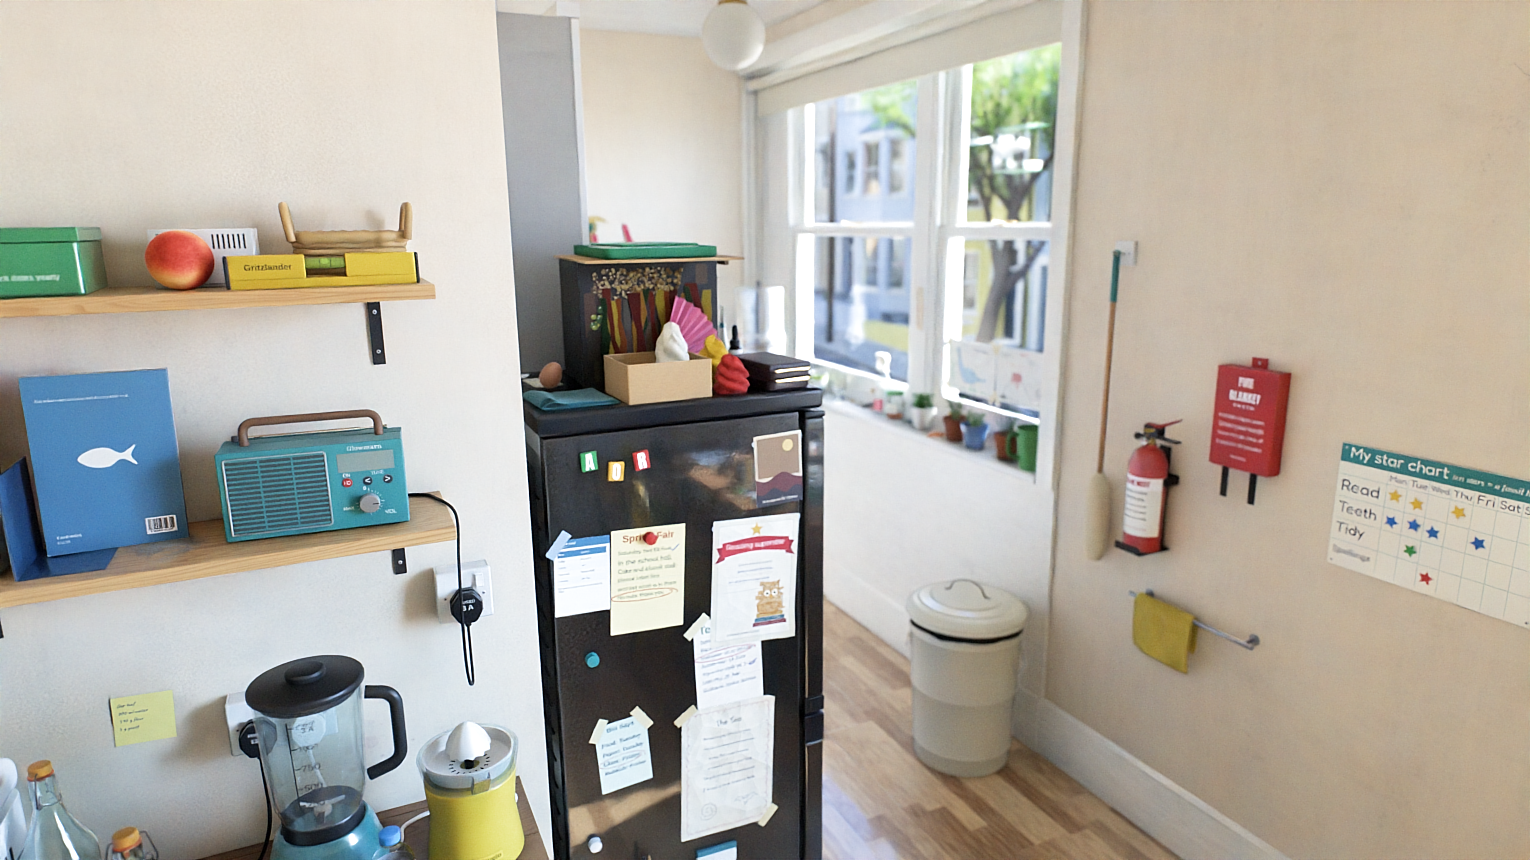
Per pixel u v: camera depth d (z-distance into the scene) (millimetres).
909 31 3500
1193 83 2375
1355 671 2144
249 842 1432
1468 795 1948
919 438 3640
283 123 1265
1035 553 3098
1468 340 1860
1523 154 1743
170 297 1078
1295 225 2165
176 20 1192
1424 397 1946
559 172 2142
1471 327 1853
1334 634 2182
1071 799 2918
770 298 4457
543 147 2116
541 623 1745
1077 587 2949
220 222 1256
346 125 1299
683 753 1863
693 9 4588
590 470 1654
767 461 1817
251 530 1214
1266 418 2235
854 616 4258
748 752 1932
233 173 1251
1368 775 2142
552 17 2070
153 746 1346
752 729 1925
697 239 4925
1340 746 2197
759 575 1859
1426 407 1945
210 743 1379
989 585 3165
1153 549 2558
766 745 1949
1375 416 2043
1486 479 1851
